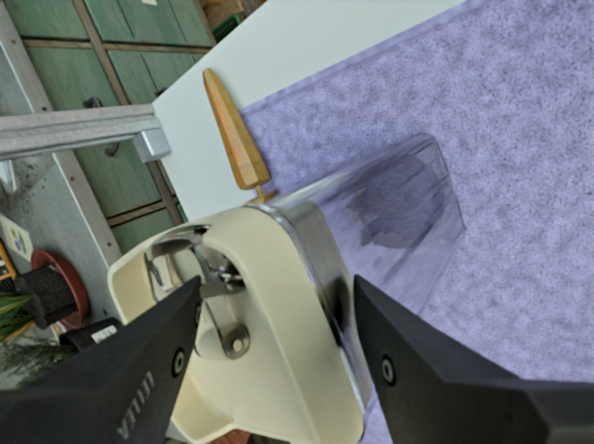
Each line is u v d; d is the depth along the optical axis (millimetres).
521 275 252
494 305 270
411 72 249
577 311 240
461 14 222
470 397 62
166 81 776
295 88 303
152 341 85
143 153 412
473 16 219
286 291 101
